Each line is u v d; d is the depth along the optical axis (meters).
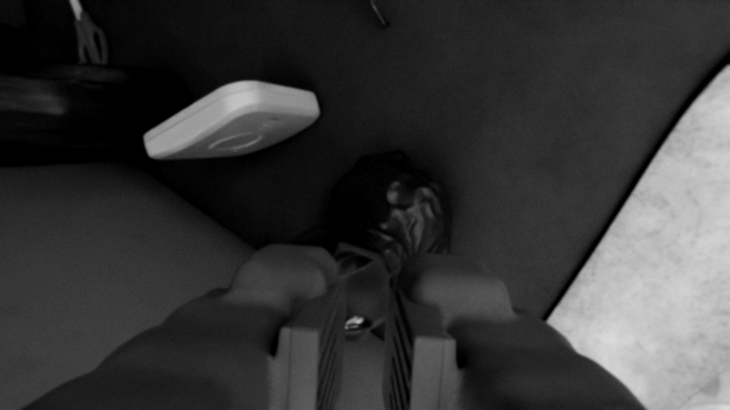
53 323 0.230
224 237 0.385
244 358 0.067
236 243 0.383
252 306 0.089
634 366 0.240
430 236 0.249
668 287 0.225
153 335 0.071
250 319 0.083
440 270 0.094
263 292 0.092
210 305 0.088
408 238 0.243
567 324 0.256
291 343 0.073
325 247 0.197
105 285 0.273
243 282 0.092
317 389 0.074
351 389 0.272
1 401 0.187
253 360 0.069
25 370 0.201
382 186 0.250
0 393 0.190
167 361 0.063
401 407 0.079
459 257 0.104
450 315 0.089
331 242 0.199
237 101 0.245
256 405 0.067
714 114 0.203
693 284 0.219
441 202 0.252
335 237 0.202
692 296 0.220
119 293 0.272
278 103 0.267
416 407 0.073
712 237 0.211
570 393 0.060
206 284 0.314
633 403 0.058
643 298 0.232
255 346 0.072
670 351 0.229
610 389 0.061
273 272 0.093
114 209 0.359
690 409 0.232
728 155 0.203
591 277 0.244
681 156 0.212
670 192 0.217
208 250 0.356
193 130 0.264
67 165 0.396
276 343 0.082
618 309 0.239
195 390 0.055
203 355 0.065
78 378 0.055
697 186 0.211
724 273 0.212
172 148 0.279
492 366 0.068
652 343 0.233
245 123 0.268
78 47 0.469
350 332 0.211
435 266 0.096
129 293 0.275
